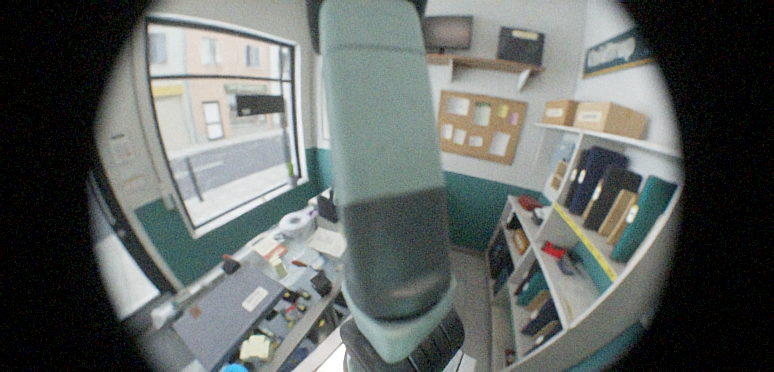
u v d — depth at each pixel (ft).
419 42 0.335
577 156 2.367
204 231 3.978
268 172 13.141
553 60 3.450
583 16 2.550
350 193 0.320
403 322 0.354
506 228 5.194
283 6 4.289
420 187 0.354
